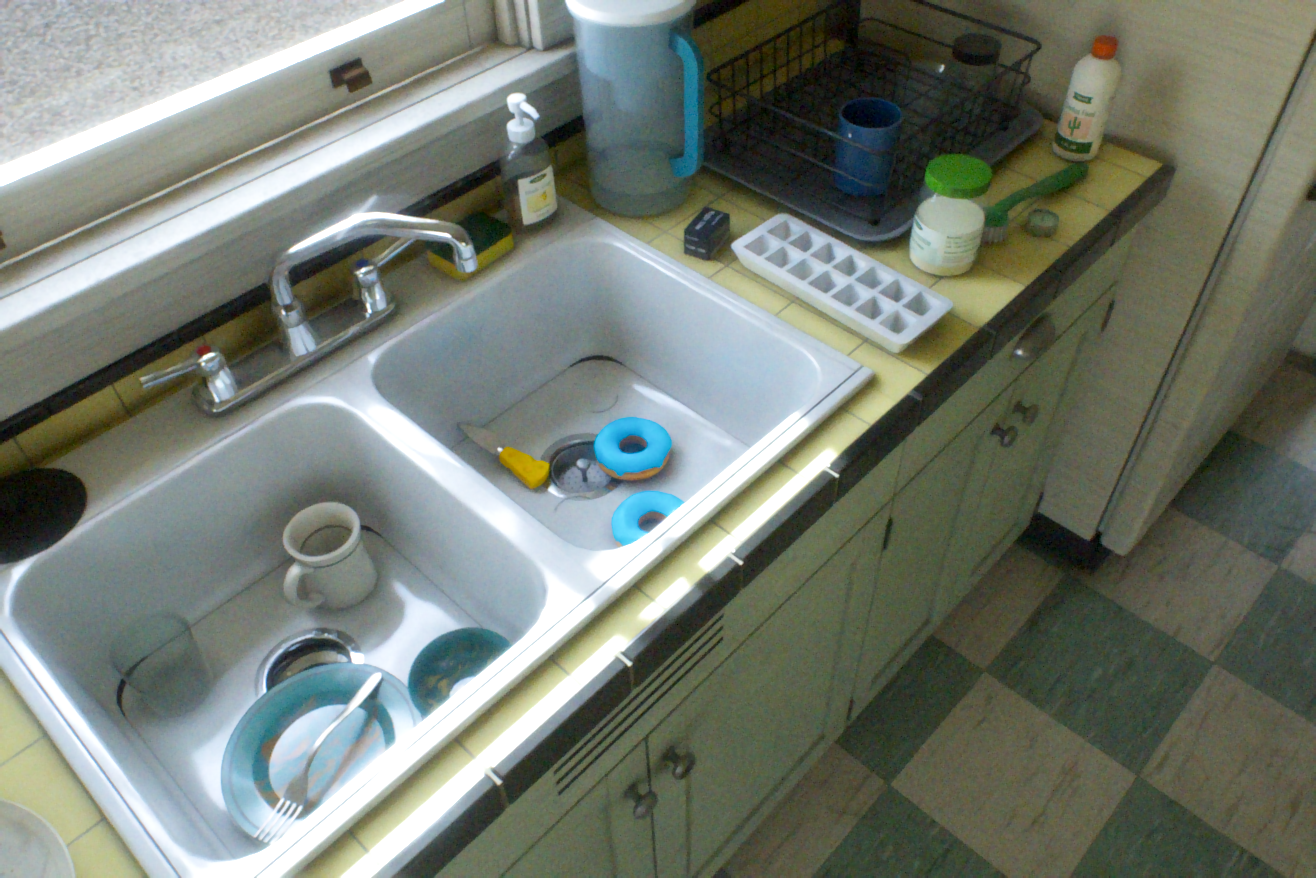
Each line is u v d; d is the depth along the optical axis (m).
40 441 1.110
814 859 1.729
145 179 1.120
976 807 1.785
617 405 1.418
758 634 1.214
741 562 1.014
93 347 1.097
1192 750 1.849
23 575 1.006
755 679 1.313
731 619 1.126
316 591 1.180
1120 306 1.704
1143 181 1.451
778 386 1.266
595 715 0.932
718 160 1.499
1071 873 1.707
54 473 1.090
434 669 1.118
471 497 1.062
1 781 0.873
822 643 1.451
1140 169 1.471
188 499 1.111
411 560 1.231
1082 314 1.577
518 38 1.358
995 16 1.581
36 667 0.934
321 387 1.176
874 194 1.384
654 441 1.328
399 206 1.303
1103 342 1.765
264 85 1.166
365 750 1.064
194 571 1.157
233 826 1.023
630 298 1.388
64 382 1.093
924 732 1.882
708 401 1.377
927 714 1.906
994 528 1.891
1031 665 1.972
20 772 0.879
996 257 1.339
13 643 0.952
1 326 0.990
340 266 1.287
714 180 1.470
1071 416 1.901
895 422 1.136
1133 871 1.707
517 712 0.909
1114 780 1.814
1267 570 2.111
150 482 1.085
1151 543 2.164
